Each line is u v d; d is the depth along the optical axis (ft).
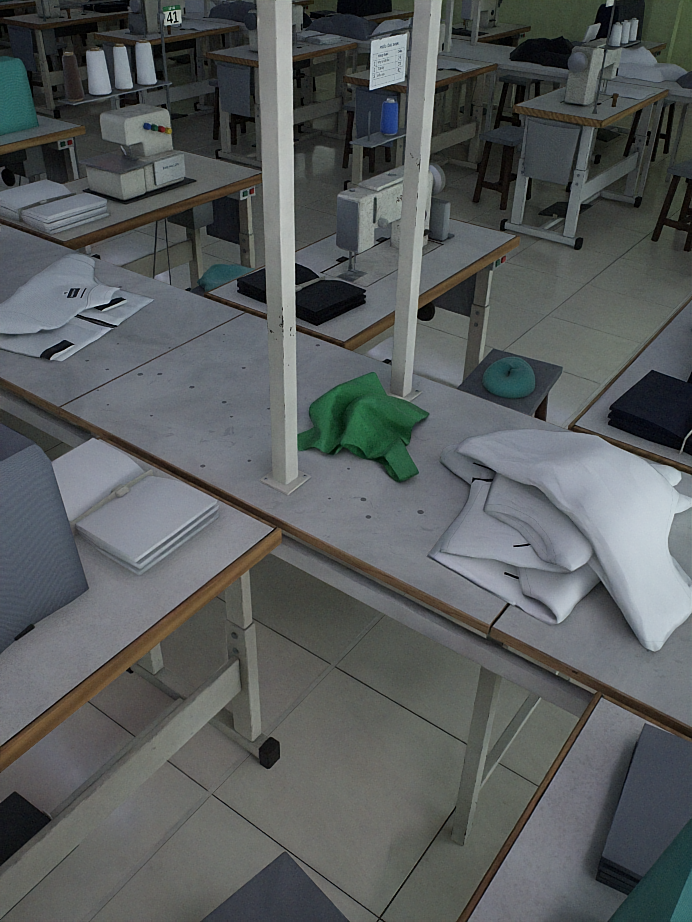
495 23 23.756
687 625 4.872
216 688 6.116
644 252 16.377
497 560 5.276
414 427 6.538
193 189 11.201
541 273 15.389
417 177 5.827
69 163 14.198
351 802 6.588
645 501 4.953
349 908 5.911
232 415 6.621
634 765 3.892
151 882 6.029
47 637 4.687
